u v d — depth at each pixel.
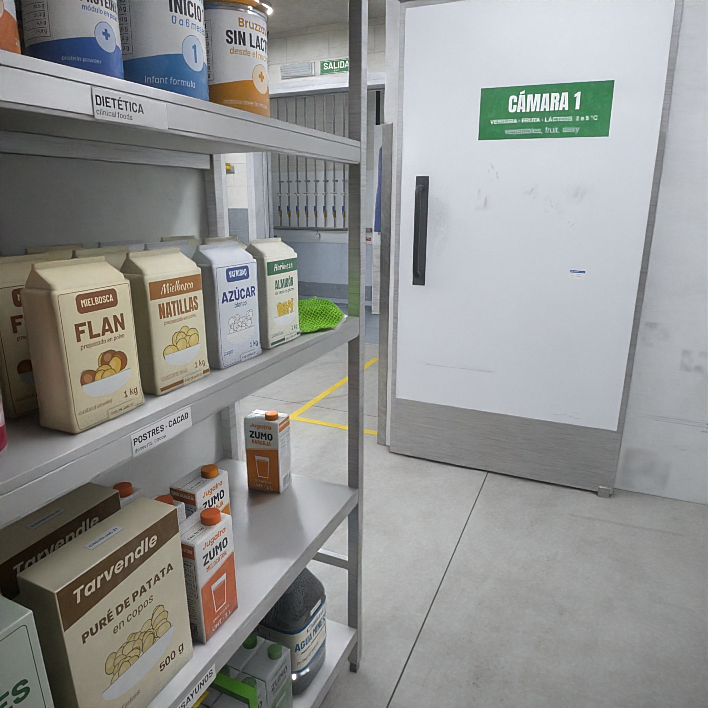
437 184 2.309
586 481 2.366
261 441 1.228
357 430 1.242
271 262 0.875
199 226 1.259
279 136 0.800
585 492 2.377
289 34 4.378
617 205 2.049
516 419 2.426
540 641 1.554
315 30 4.282
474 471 2.568
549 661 1.483
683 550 1.966
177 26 0.630
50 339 0.538
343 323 1.100
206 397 0.714
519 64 2.063
